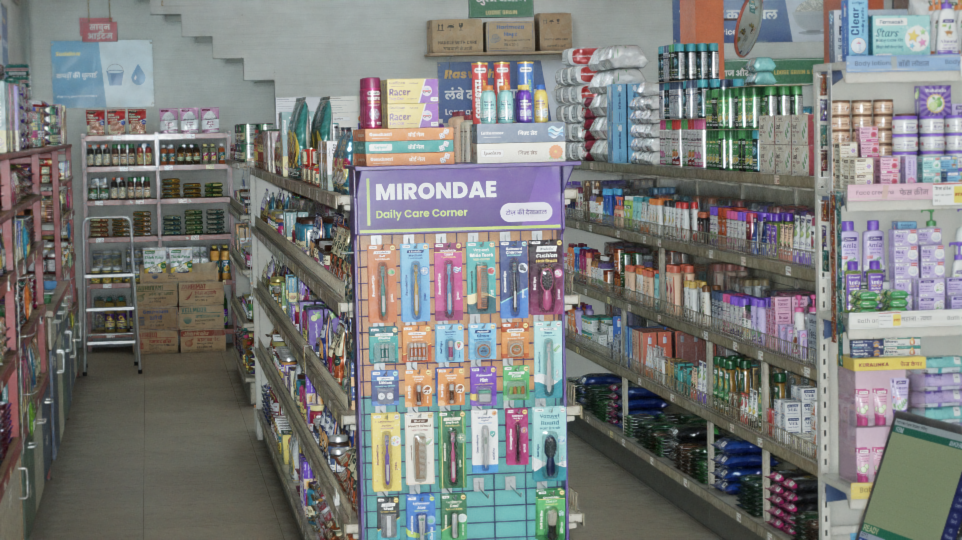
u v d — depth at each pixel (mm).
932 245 7679
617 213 11474
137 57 18443
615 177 13085
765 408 8753
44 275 13832
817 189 7769
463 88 17721
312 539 8659
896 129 7637
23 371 9750
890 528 4566
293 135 9312
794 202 9606
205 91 18546
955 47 7485
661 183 12132
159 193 18137
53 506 10653
